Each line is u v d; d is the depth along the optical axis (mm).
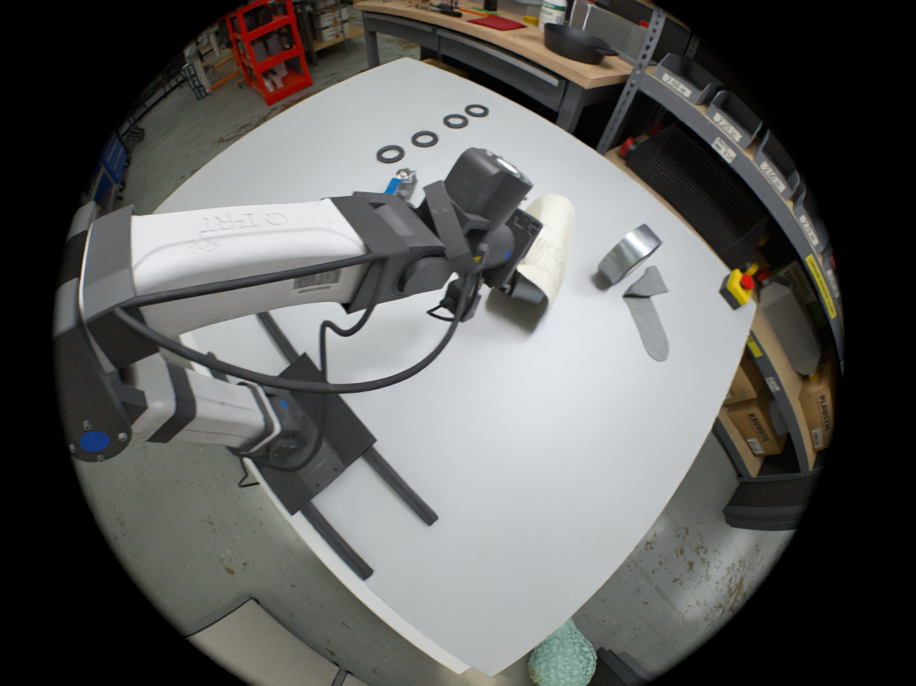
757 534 973
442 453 476
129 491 989
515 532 437
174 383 171
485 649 364
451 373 517
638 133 1085
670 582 956
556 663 685
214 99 2117
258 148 705
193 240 108
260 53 1496
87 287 62
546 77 708
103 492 937
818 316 590
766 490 854
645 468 468
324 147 693
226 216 126
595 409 501
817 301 573
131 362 100
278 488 423
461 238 225
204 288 99
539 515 446
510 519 444
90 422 79
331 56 2247
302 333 532
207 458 1106
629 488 457
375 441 454
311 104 773
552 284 437
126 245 81
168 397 157
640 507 446
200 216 116
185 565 912
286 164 675
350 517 438
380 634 908
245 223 130
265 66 1569
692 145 673
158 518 974
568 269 586
